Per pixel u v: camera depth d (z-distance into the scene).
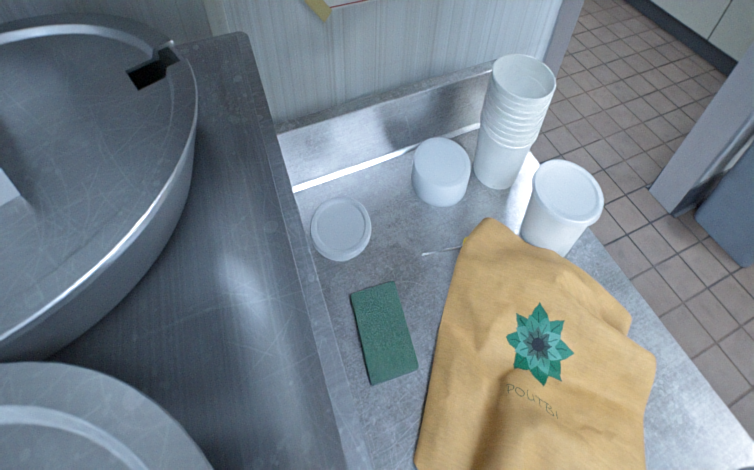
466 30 0.635
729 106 1.464
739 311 1.524
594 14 2.786
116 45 0.298
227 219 0.264
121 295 0.225
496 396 0.458
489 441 0.425
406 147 0.691
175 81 0.266
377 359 0.478
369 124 0.619
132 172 0.227
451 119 0.695
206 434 0.192
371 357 0.480
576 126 2.109
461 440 0.432
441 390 0.456
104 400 0.153
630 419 0.446
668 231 1.732
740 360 1.416
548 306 0.480
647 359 0.445
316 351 0.216
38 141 0.239
